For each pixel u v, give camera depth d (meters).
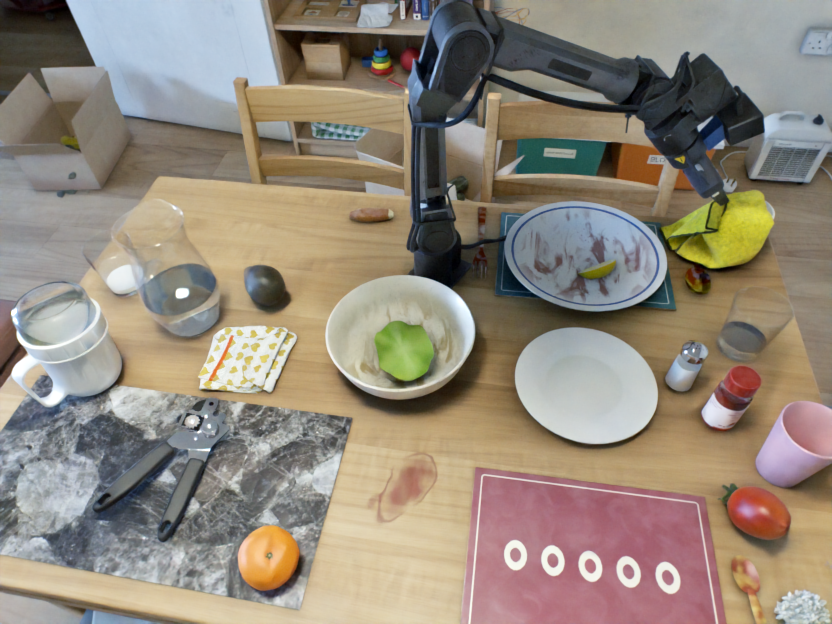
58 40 3.415
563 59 0.721
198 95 2.598
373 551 0.716
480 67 0.692
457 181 2.224
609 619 0.654
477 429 0.819
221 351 0.910
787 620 0.640
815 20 2.094
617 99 0.778
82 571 0.714
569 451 0.792
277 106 1.252
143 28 2.428
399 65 2.396
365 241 1.080
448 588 0.685
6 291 2.095
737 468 0.767
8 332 1.448
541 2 2.206
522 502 0.744
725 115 0.835
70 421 0.849
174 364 0.913
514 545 0.710
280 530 0.693
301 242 1.085
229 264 1.054
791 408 0.713
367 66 2.390
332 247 1.073
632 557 0.696
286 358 0.905
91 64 3.205
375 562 0.707
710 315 0.935
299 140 2.504
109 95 2.521
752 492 0.686
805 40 2.131
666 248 1.038
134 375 0.902
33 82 2.505
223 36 2.336
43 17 3.635
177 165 2.558
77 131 2.277
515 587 0.679
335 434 0.819
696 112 0.806
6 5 3.564
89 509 0.762
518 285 0.987
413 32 2.078
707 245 1.000
